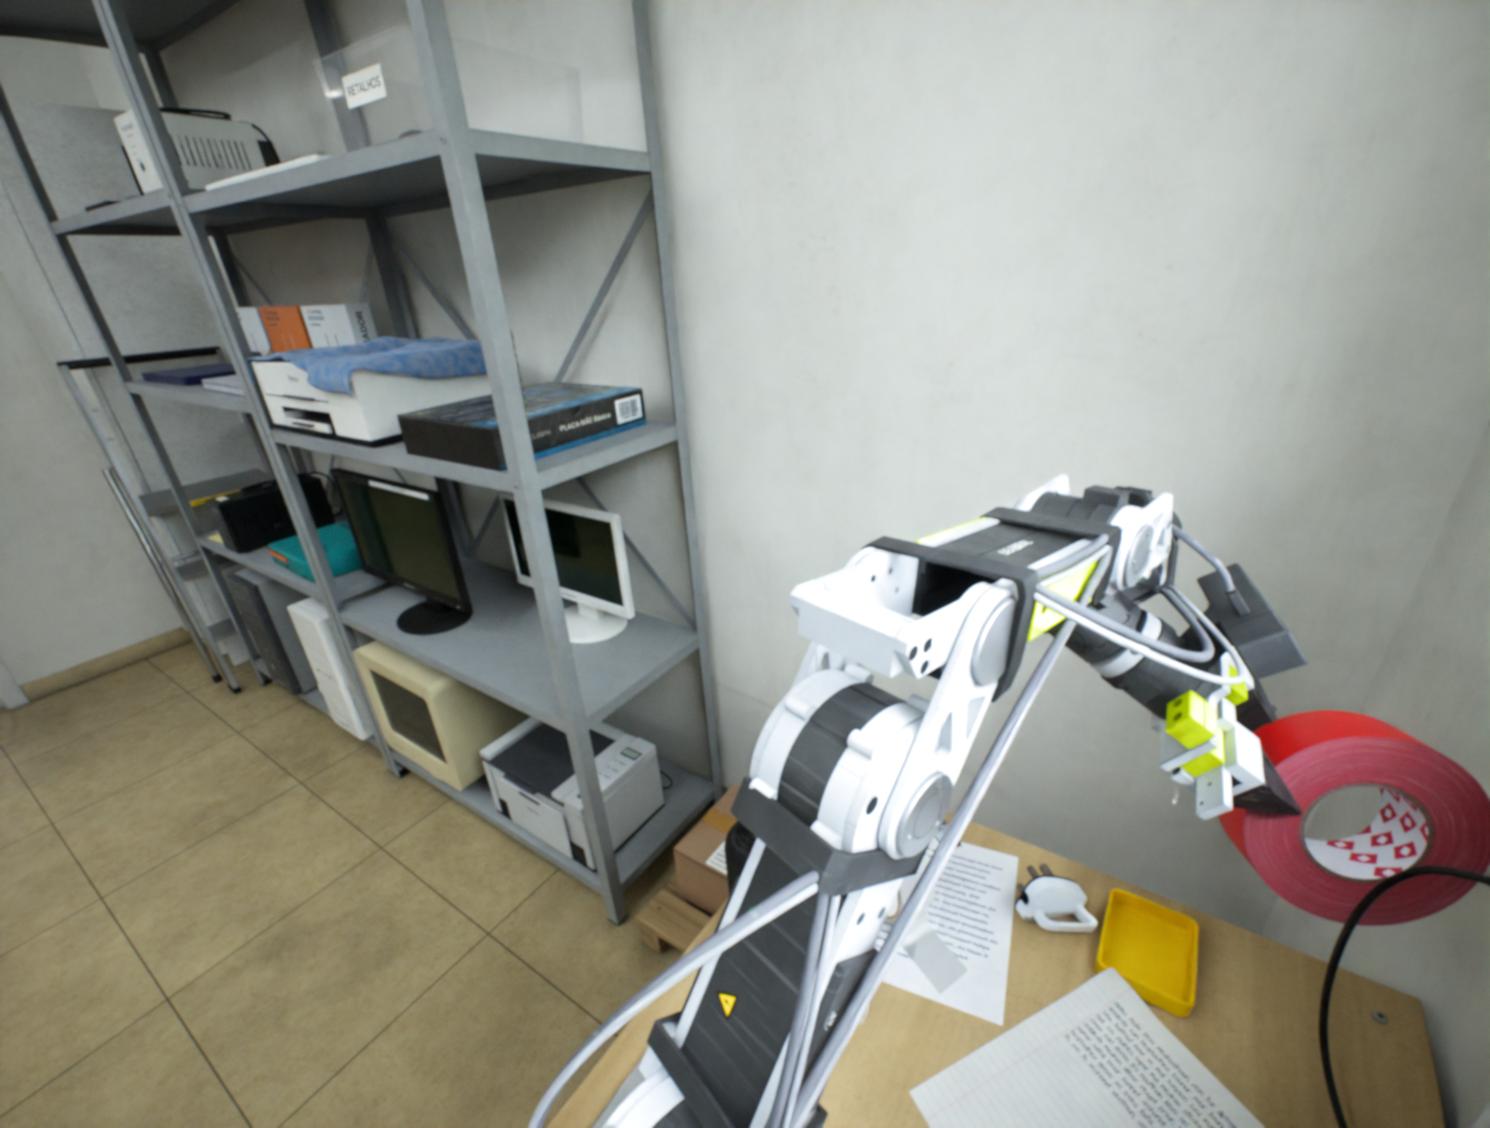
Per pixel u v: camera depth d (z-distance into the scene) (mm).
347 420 1251
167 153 1261
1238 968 555
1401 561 775
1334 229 701
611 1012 1271
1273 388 780
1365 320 714
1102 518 402
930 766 284
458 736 1587
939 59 841
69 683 2461
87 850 1722
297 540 1887
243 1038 1265
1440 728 633
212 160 1378
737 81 996
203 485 2307
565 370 1417
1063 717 1101
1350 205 688
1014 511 412
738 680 1530
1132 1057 498
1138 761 1056
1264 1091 475
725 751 1663
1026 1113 469
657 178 1098
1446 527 732
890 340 1020
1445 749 613
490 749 1554
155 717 2252
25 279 2006
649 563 1547
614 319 1318
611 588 1393
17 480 2255
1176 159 750
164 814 1826
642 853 1498
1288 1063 490
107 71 2114
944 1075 493
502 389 939
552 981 1333
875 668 268
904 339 1007
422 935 1443
